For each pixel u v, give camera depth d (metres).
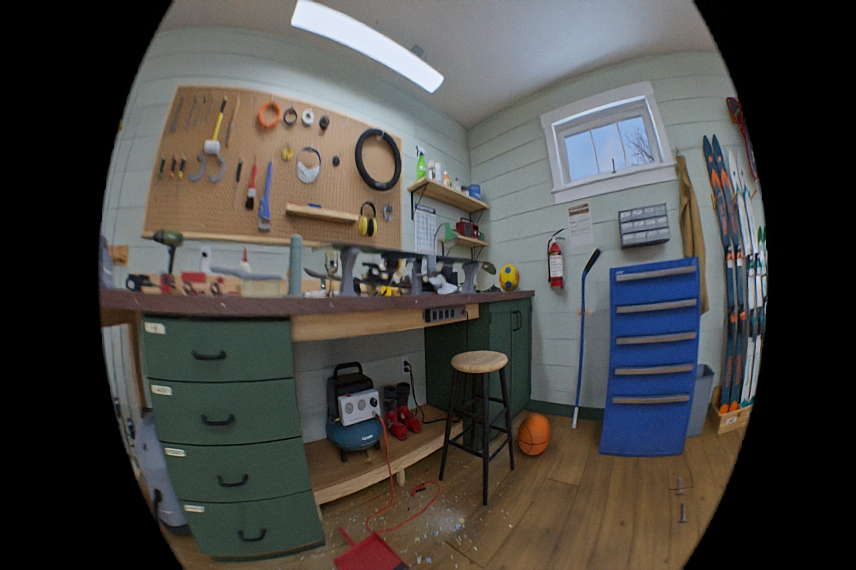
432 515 0.906
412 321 1.093
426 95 1.996
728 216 0.481
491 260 2.300
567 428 1.446
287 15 0.899
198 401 0.368
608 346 1.403
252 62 0.899
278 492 0.510
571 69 1.456
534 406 1.856
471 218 2.446
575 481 0.905
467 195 2.022
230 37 0.715
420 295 0.996
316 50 1.250
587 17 0.922
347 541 0.657
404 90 1.873
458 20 1.230
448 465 1.311
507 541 0.688
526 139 1.974
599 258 1.491
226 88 0.777
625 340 0.974
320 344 1.282
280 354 0.602
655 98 0.941
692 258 0.646
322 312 0.693
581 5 0.855
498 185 2.235
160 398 0.248
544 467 1.115
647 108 1.045
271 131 1.053
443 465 1.171
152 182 0.446
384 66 1.611
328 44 1.273
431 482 1.146
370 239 1.557
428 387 1.825
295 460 0.582
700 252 0.723
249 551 0.345
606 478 0.808
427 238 1.965
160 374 0.265
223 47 0.694
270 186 1.070
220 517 0.310
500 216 2.222
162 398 0.255
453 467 1.287
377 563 0.607
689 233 0.815
